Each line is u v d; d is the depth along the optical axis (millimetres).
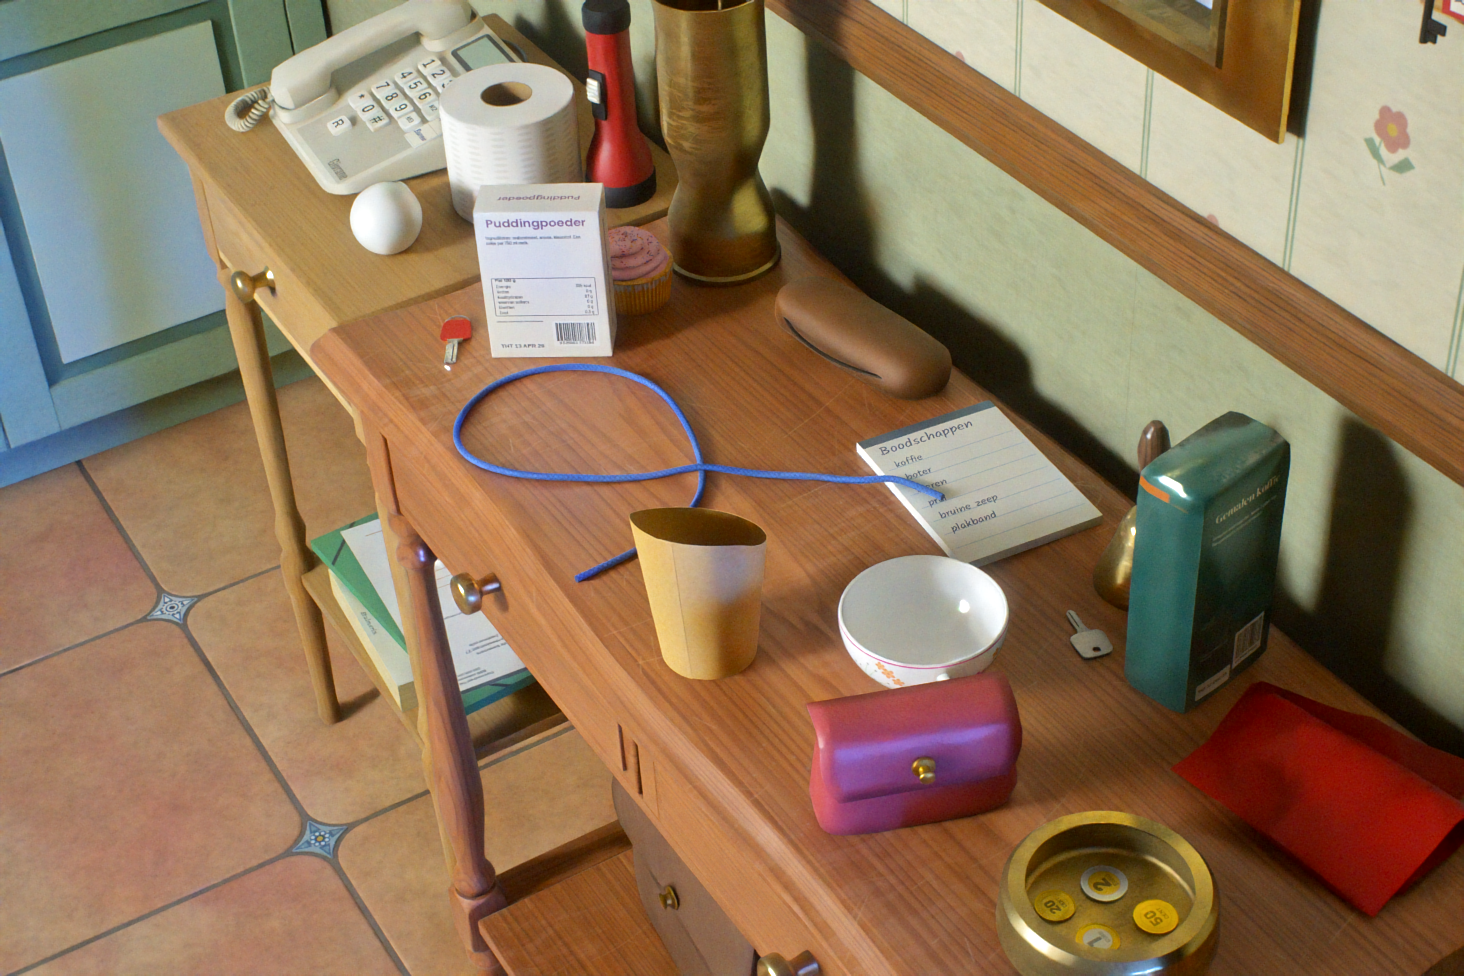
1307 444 1410
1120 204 1467
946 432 1597
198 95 2760
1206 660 1359
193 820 2472
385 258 1906
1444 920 1242
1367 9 1229
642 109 2093
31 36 2612
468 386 1685
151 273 2853
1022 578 1483
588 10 1854
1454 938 1232
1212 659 1364
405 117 2016
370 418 1691
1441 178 1226
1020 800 1329
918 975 1232
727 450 1607
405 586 2044
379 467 1802
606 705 1437
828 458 1594
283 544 2410
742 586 1376
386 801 2478
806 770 1357
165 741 2571
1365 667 1440
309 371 3112
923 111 1648
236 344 2255
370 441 1798
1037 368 1654
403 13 2077
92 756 2558
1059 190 1522
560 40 2201
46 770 2544
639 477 1582
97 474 2970
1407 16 1205
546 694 2265
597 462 1604
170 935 2345
